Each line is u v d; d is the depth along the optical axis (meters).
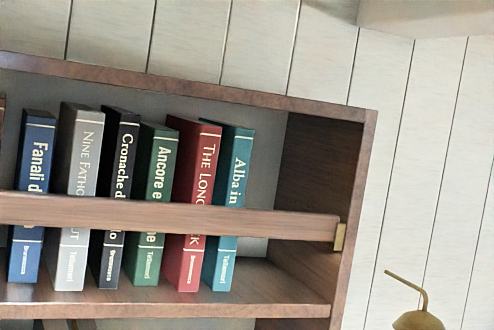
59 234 0.663
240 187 0.729
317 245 0.802
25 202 0.604
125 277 0.739
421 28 0.877
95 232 0.737
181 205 0.669
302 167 0.863
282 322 0.869
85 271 0.739
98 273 0.688
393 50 0.994
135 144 0.674
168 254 0.759
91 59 0.812
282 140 0.924
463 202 1.099
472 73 1.064
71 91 0.795
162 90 0.630
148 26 0.835
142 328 0.881
